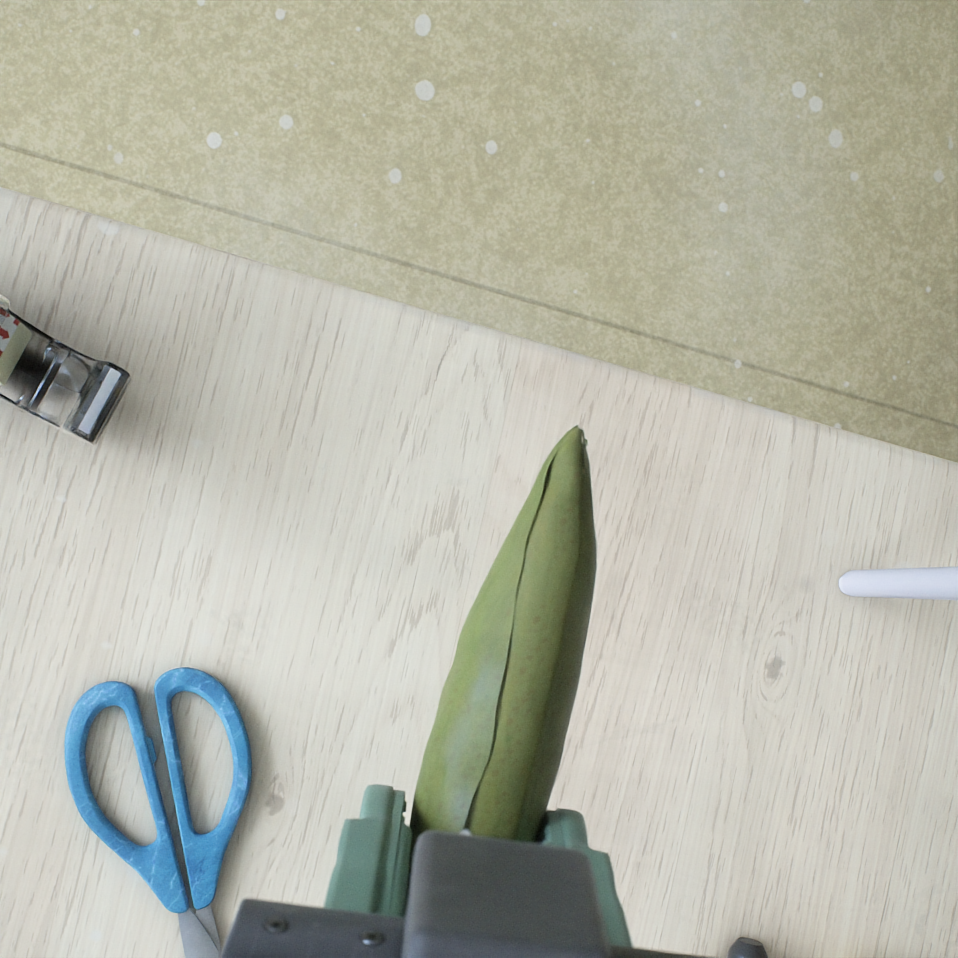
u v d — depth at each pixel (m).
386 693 0.407
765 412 0.434
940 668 0.452
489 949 0.161
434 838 0.190
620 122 1.040
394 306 0.404
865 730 0.446
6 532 0.379
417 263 1.006
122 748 0.389
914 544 0.448
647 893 0.429
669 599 0.428
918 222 1.104
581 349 1.039
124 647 0.388
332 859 0.405
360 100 0.992
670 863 0.431
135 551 0.388
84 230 0.381
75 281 0.381
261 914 0.199
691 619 0.430
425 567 0.408
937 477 0.449
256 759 0.398
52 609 0.383
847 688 0.444
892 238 1.099
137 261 0.385
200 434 0.391
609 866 0.256
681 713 0.430
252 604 0.396
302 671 0.401
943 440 1.117
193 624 0.393
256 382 0.394
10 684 0.381
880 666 0.446
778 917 0.441
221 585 0.394
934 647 0.451
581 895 0.178
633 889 0.428
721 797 0.434
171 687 0.387
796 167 1.077
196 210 0.967
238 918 0.197
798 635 0.439
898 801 0.450
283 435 0.397
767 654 0.436
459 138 1.011
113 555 0.386
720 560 0.431
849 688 0.444
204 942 0.393
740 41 1.061
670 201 1.052
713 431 0.429
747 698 0.435
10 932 0.383
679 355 1.059
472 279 1.017
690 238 1.057
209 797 0.395
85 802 0.382
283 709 0.400
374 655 0.406
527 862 0.186
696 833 0.433
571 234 1.034
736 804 0.436
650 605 0.426
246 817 0.398
